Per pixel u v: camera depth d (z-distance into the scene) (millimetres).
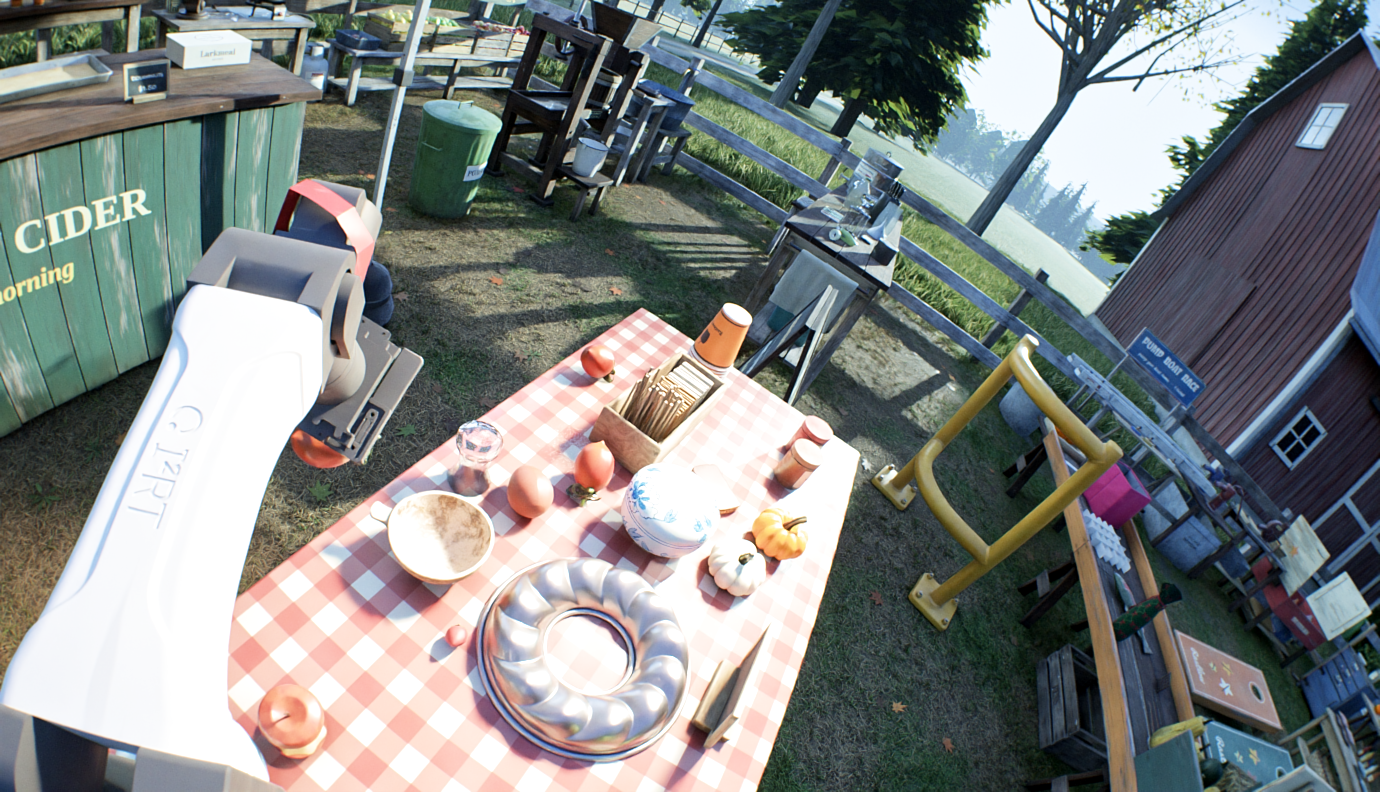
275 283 214
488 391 2128
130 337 1326
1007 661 2160
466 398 2049
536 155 4073
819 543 910
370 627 516
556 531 717
